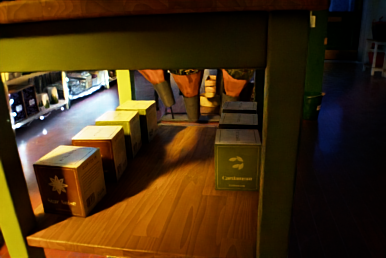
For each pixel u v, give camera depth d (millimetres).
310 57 2475
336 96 3146
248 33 324
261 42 325
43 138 2234
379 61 4206
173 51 343
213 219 512
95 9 315
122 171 673
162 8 305
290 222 384
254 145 558
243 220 507
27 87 2403
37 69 376
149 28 338
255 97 868
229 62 338
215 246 450
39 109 2645
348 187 1470
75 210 522
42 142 2158
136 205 557
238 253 434
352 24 5424
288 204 375
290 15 302
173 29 335
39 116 2783
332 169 1651
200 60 342
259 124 893
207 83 3061
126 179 650
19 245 477
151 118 849
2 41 371
